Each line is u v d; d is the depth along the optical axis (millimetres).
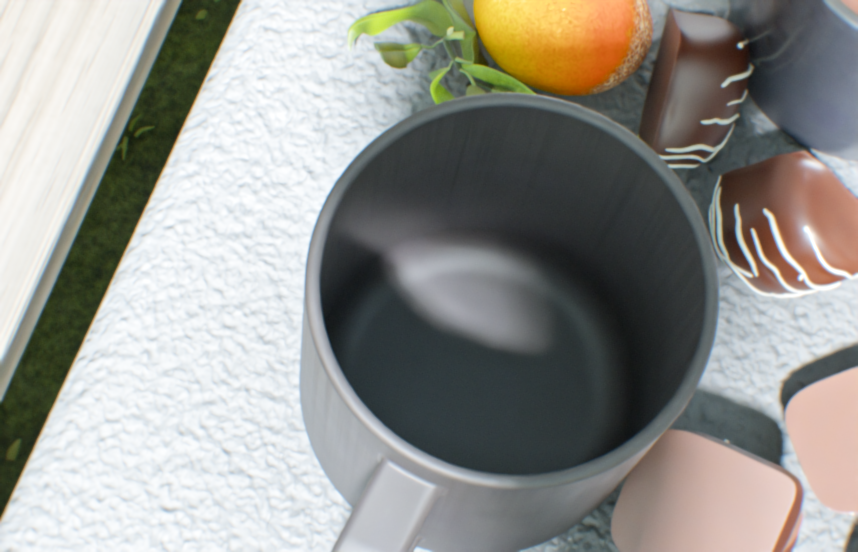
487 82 552
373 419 425
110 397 531
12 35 865
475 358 529
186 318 538
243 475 528
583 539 529
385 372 526
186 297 540
